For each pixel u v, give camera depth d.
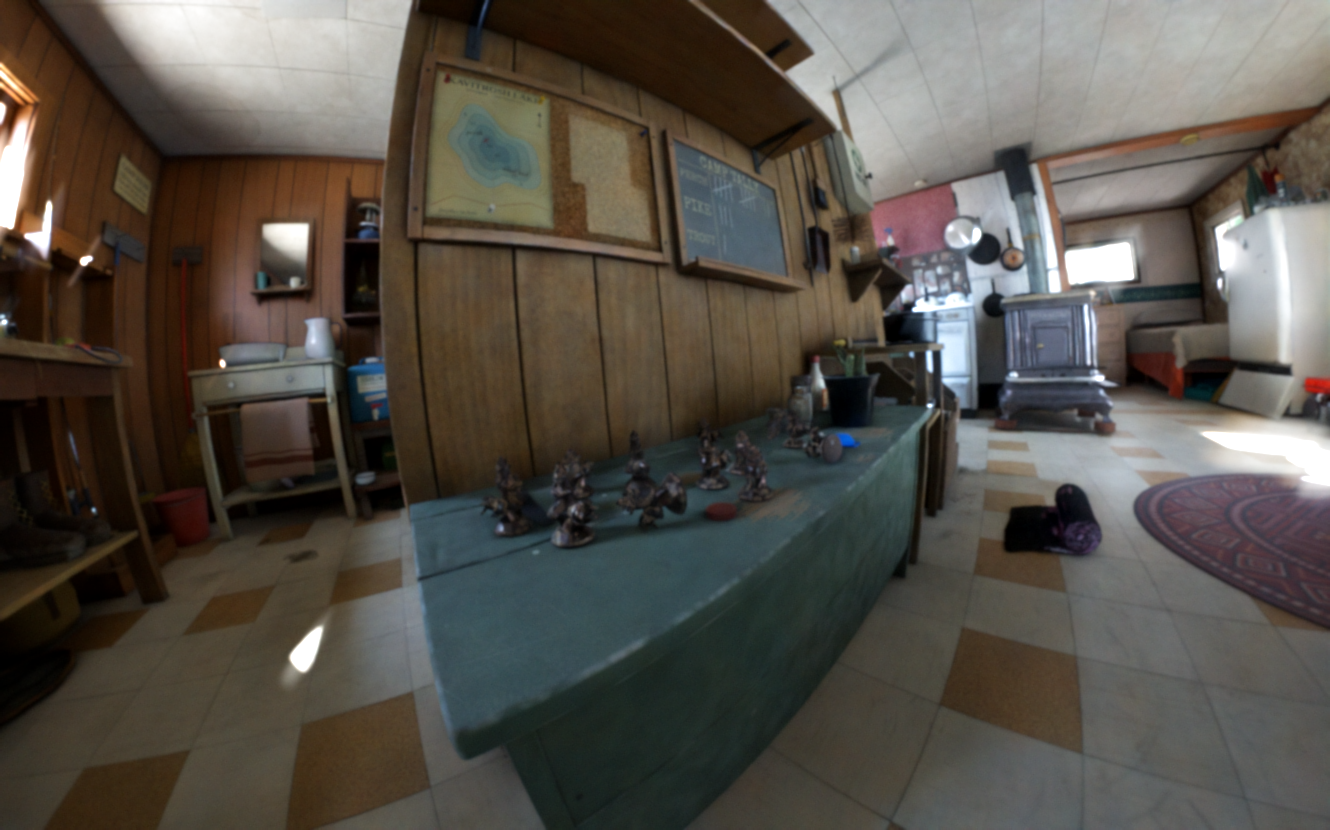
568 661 0.145
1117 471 0.819
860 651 0.529
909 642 0.512
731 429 0.701
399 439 0.376
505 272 0.459
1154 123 0.864
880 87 1.405
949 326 2.159
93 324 0.589
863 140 1.940
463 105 0.393
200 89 0.705
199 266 1.118
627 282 0.589
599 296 0.555
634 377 0.597
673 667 0.212
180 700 0.293
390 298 0.368
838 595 0.401
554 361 0.507
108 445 0.472
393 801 0.278
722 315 0.741
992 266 2.196
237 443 1.254
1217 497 0.409
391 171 0.354
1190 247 1.541
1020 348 1.693
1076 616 0.390
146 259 0.906
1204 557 0.299
